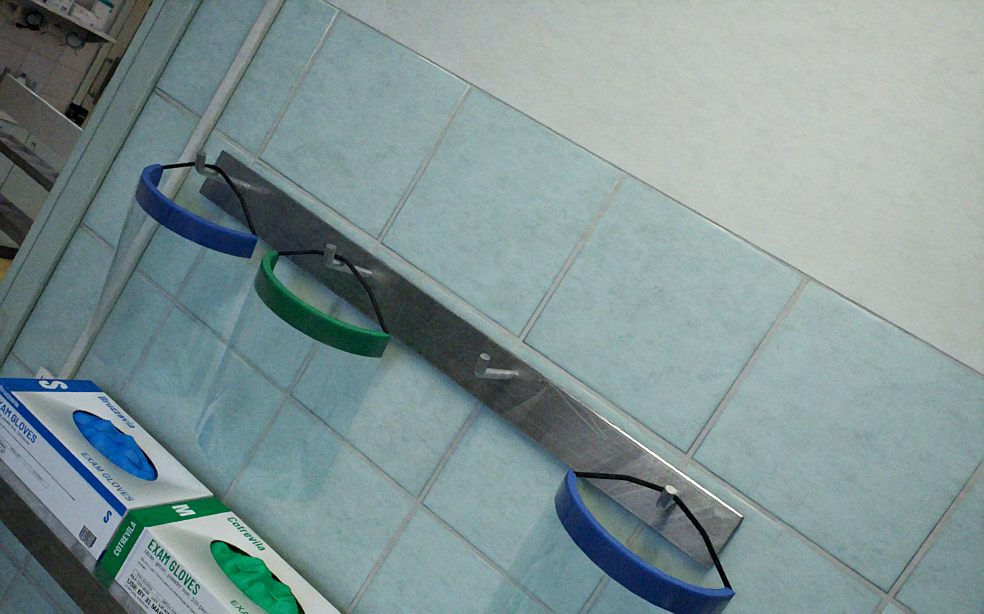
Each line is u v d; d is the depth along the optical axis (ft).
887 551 2.267
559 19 2.774
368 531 2.838
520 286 2.727
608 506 2.552
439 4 2.945
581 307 2.644
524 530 2.640
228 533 2.827
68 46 17.102
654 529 2.457
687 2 2.623
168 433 3.182
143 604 2.567
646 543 2.500
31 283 3.465
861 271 2.363
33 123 10.792
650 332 2.558
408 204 2.906
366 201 2.968
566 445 2.577
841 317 2.368
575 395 2.624
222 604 2.464
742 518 2.373
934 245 2.303
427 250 2.862
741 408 2.440
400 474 2.815
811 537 2.338
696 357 2.501
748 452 2.421
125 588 2.598
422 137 2.912
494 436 2.707
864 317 2.346
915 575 2.237
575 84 2.731
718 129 2.548
